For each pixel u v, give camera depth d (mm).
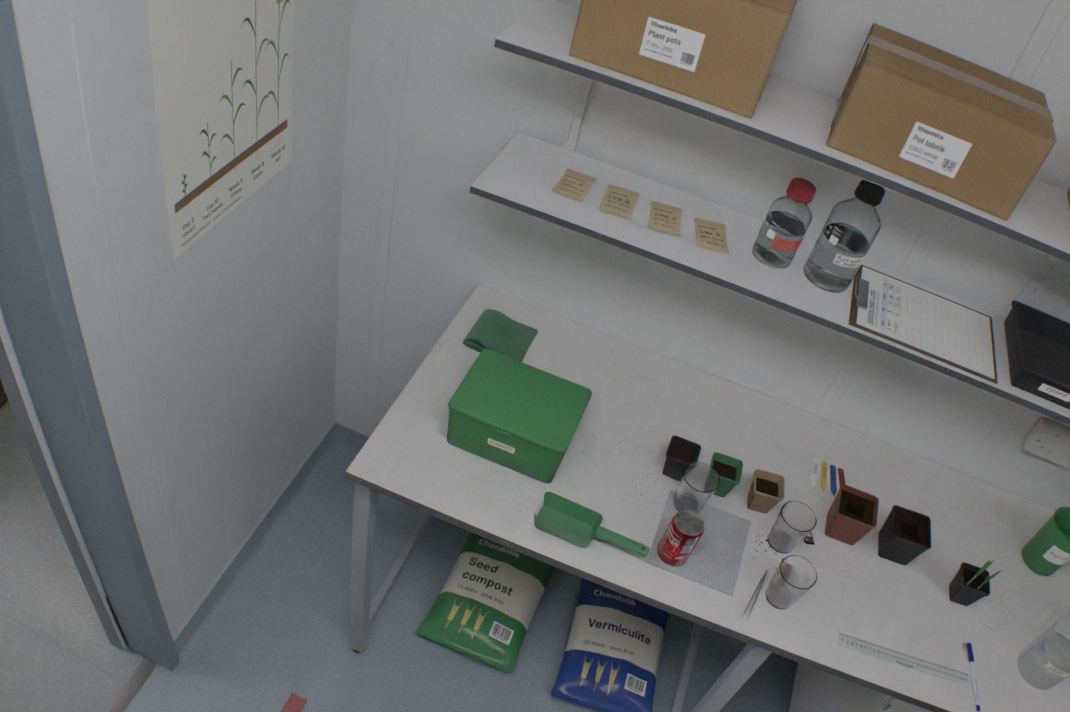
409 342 2455
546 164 1801
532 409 1776
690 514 1679
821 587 1757
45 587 2288
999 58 1451
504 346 2072
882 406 2047
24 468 2543
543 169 1784
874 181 1404
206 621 2334
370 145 2051
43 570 2323
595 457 1890
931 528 1936
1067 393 1554
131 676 2173
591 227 1668
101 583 1975
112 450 1564
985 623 1767
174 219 1503
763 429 2057
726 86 1412
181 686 2189
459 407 1740
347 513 2700
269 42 1564
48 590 2284
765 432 2051
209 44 1388
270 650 2323
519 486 1791
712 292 2003
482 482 1779
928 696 1612
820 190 1746
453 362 2008
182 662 2237
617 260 2034
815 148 1412
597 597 2565
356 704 2267
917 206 1693
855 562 1821
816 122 1489
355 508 1862
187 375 1770
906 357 1606
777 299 1626
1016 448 1988
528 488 1792
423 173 2055
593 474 1854
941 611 1769
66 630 2216
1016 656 1718
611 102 1776
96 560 1877
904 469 2057
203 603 2288
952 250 1727
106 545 1793
